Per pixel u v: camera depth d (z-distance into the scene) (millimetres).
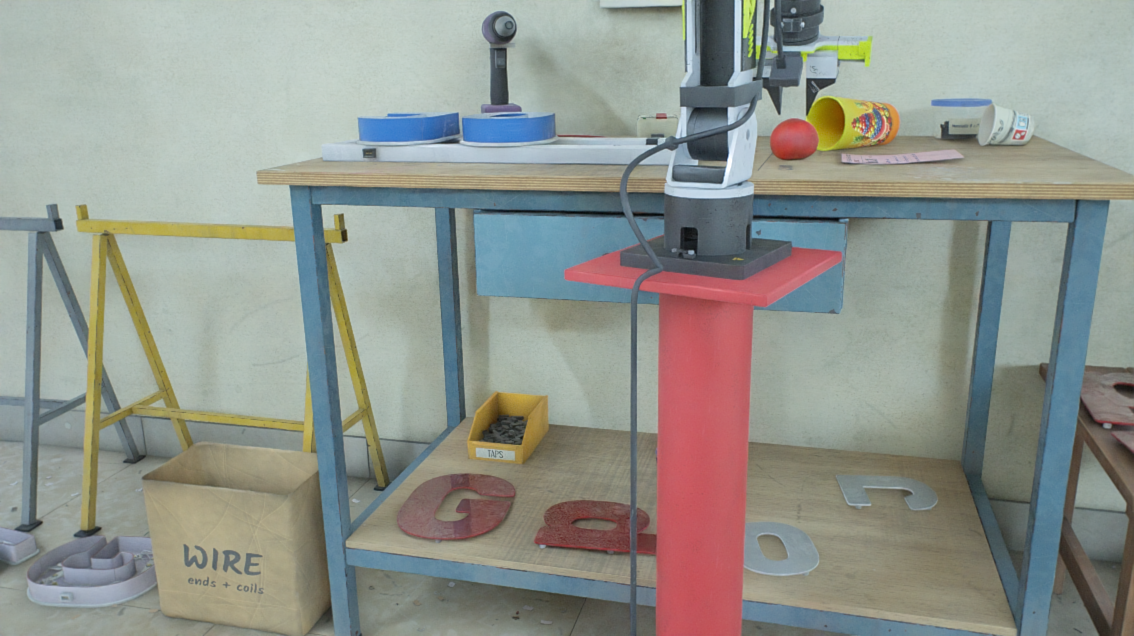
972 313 1672
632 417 933
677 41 1676
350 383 2065
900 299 1698
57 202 2137
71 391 2284
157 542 1561
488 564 1396
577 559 1386
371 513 1565
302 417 2125
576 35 1721
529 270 1238
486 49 1773
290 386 2110
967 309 1672
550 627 1548
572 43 1727
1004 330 1665
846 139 1358
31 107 2084
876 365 1743
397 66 1830
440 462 1728
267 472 1658
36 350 1911
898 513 1507
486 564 1397
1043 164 1168
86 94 2037
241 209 2015
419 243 1924
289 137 1936
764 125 1676
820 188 1084
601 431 1856
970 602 1264
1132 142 1532
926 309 1691
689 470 1021
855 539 1430
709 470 1016
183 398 2200
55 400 2029
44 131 2093
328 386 1381
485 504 1537
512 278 1247
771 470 1669
